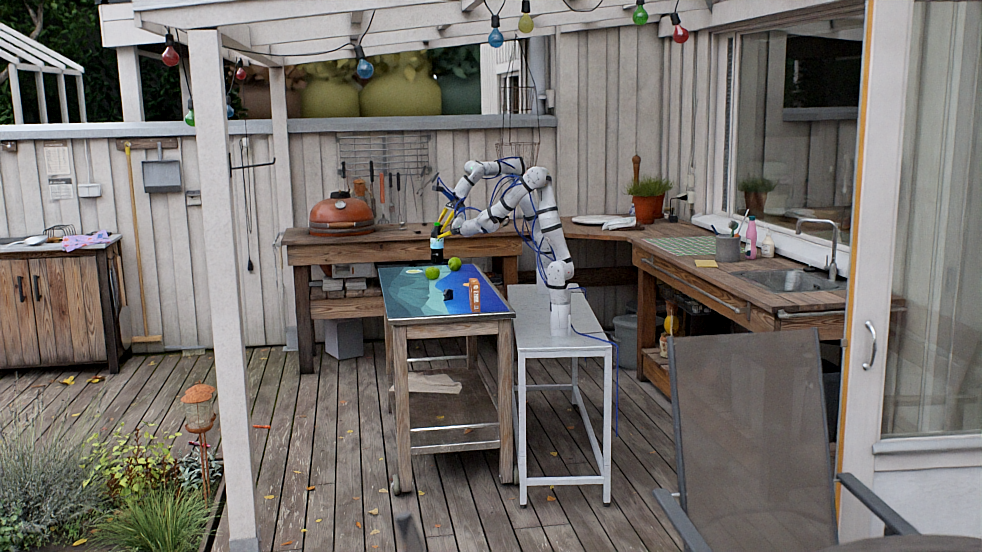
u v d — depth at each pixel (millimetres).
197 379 5727
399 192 6389
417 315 3845
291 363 6040
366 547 3530
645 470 4206
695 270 4379
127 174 6073
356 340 6119
